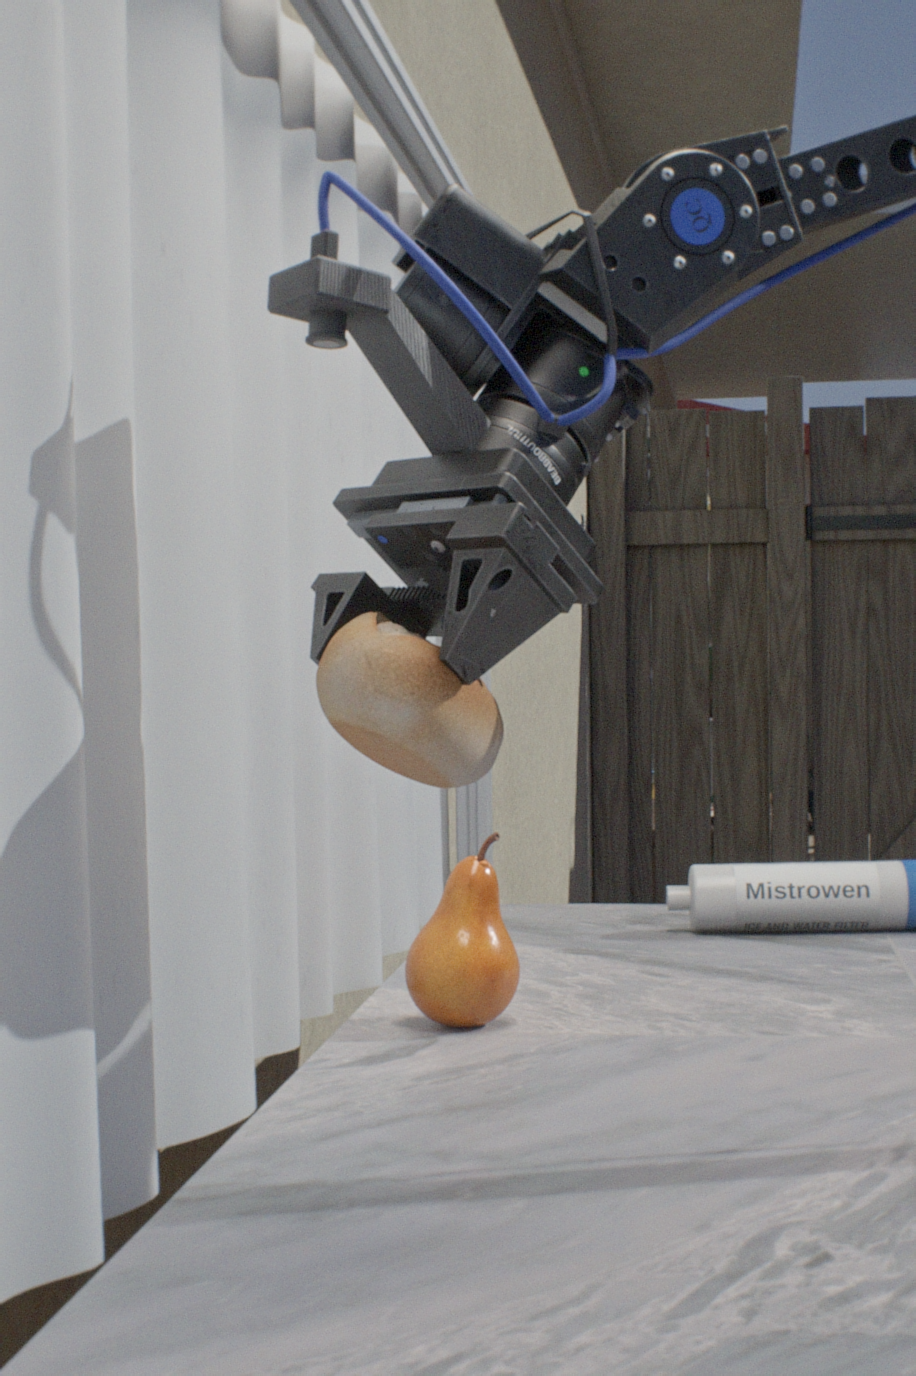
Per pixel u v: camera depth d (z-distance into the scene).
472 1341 0.609
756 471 4.596
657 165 0.740
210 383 0.885
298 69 1.134
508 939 1.118
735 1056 1.028
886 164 0.789
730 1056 1.028
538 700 3.489
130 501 0.766
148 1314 0.637
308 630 1.147
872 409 4.524
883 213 6.221
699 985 1.244
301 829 1.145
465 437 0.730
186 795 0.864
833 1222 0.728
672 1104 0.922
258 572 1.036
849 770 4.552
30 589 0.664
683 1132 0.869
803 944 1.406
